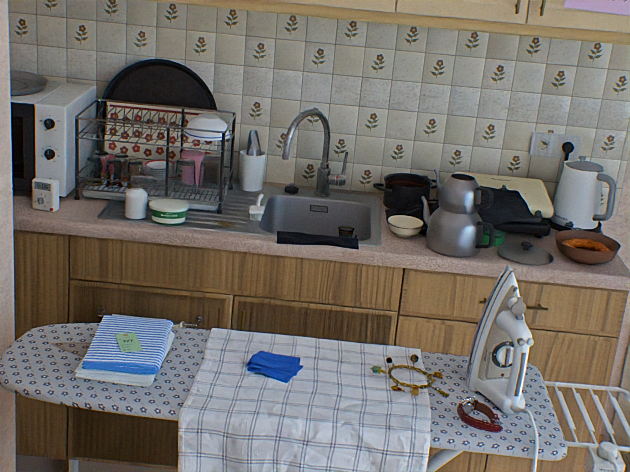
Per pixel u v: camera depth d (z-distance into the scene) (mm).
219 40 3266
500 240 2997
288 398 2065
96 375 2061
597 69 3232
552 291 2885
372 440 1971
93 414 3107
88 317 2995
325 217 3303
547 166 3349
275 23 3238
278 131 3359
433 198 3410
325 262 2897
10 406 2530
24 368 2096
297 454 1985
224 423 1976
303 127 3349
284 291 2933
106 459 3161
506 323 2073
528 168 3356
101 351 2089
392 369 2200
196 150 3217
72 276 2955
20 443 3155
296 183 3417
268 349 2271
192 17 3246
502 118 3302
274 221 3302
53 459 3245
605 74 3236
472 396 2146
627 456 3683
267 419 1976
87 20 3270
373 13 2917
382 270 2894
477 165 3361
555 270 2847
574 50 3216
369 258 2860
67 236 2911
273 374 2147
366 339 2970
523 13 2880
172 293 2955
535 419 2077
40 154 2994
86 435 3133
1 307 2379
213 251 2904
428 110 3306
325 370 2197
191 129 2968
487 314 2131
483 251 2942
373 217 3148
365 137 3349
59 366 2116
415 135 3339
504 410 2082
